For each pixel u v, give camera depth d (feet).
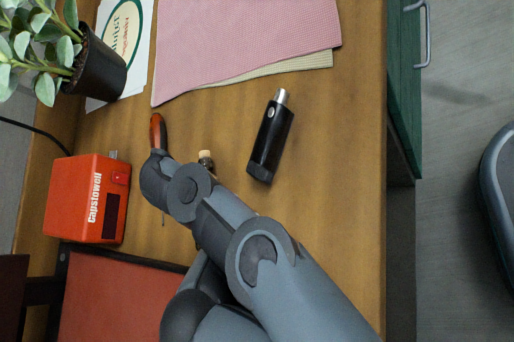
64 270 1.763
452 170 3.285
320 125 1.067
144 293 1.267
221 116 1.354
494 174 2.431
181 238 1.383
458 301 3.084
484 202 2.664
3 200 1.850
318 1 1.134
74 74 1.694
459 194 3.216
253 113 1.251
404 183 3.082
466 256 3.102
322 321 0.246
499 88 3.156
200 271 0.332
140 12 1.895
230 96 1.341
